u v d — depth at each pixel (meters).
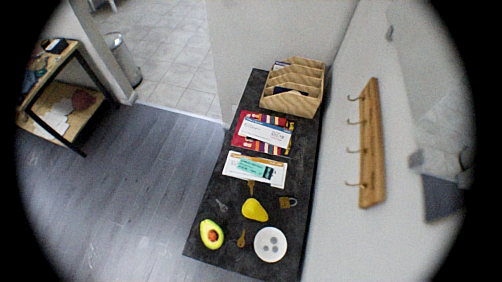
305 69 0.913
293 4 0.834
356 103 0.562
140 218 1.482
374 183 0.338
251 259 0.641
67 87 1.891
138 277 1.281
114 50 1.718
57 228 1.405
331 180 0.618
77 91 1.615
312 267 0.563
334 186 0.578
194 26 2.723
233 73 1.283
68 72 1.806
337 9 0.796
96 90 1.962
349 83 0.666
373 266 0.292
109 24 2.819
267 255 0.638
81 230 1.414
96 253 1.341
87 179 1.621
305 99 0.827
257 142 0.853
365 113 0.447
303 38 0.958
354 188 0.446
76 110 1.740
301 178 0.780
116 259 1.331
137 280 1.271
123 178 1.636
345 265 0.382
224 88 1.428
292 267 0.629
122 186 1.602
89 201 1.530
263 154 0.829
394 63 0.384
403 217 0.260
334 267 0.427
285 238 0.652
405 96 0.325
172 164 1.706
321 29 0.893
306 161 0.816
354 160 0.486
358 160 0.463
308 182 0.773
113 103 1.911
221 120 1.933
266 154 0.830
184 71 2.265
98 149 1.766
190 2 3.087
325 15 0.833
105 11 3.046
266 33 0.990
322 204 0.642
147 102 2.037
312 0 0.796
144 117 1.945
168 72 2.257
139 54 2.426
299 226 0.694
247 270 0.625
